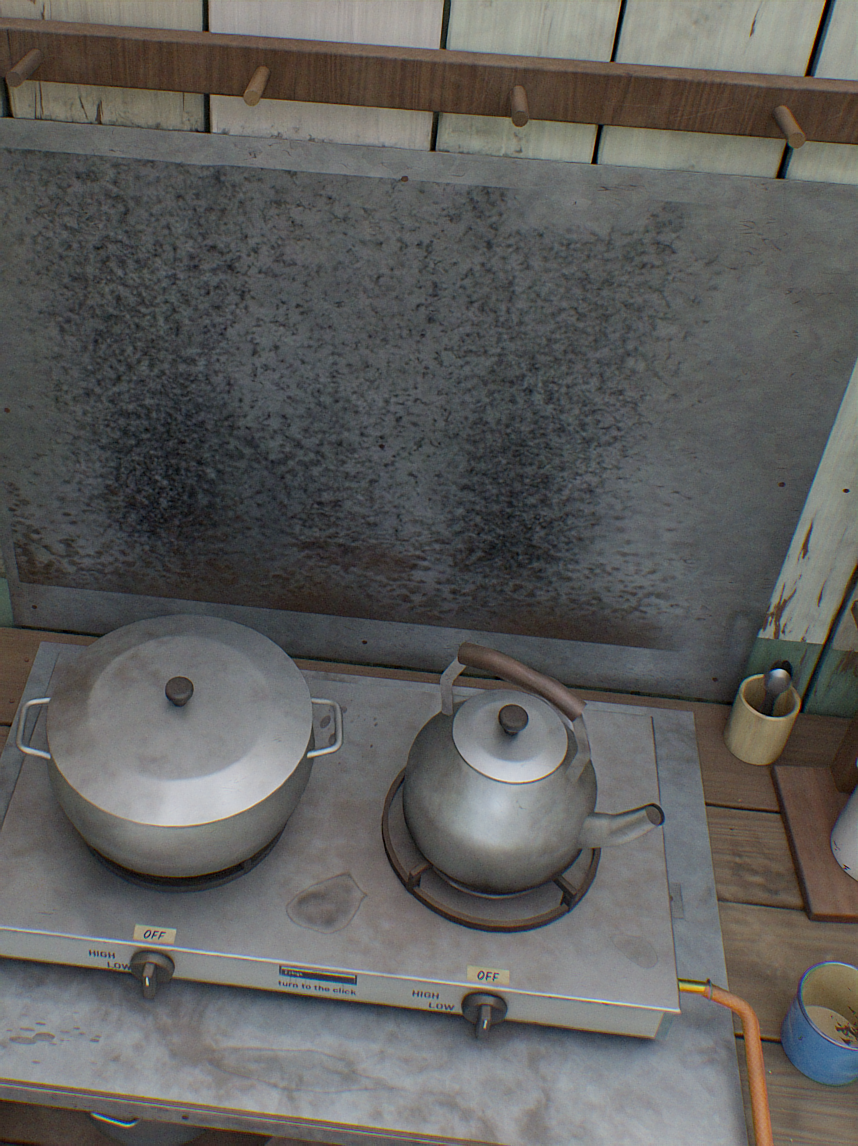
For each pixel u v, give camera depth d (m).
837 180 1.237
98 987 1.386
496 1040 1.355
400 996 1.342
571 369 1.397
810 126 1.179
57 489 1.590
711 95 1.172
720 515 1.497
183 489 1.565
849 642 1.605
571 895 1.351
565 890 1.356
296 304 1.386
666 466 1.463
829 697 1.668
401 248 1.330
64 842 1.418
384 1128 1.288
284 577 1.639
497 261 1.326
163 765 1.306
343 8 1.189
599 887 1.394
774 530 1.502
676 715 1.669
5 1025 1.354
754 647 1.628
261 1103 1.303
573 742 1.352
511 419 1.445
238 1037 1.351
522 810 1.296
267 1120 1.291
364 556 1.601
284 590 1.653
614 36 1.179
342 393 1.451
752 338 1.348
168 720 1.343
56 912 1.358
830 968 1.344
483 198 1.285
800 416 1.401
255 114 1.263
